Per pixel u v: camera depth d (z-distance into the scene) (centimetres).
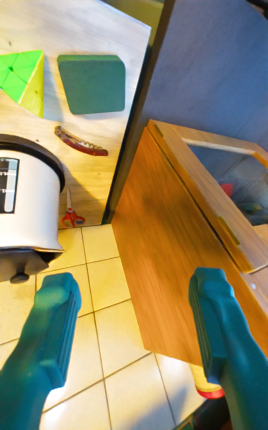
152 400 38.6
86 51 21.8
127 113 30.4
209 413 40.8
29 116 25.9
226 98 34.3
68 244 54.6
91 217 57.0
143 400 38.1
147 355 43.5
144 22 28.2
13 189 23.3
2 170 24.0
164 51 24.4
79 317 43.7
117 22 20.4
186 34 23.5
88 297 47.1
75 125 29.3
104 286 50.4
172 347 31.2
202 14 22.3
